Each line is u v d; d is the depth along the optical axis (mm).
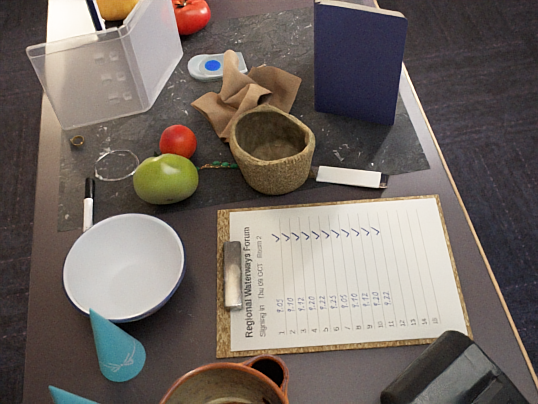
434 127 2190
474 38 2444
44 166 996
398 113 1022
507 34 2448
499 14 2519
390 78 929
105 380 788
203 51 1133
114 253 878
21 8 2701
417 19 2526
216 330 820
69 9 1226
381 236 884
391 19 846
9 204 2090
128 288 859
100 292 853
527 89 2273
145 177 877
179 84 1087
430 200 915
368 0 1194
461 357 714
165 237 860
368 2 1191
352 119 1020
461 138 2156
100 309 829
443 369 707
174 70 1108
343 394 763
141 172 882
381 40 880
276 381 726
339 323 811
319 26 893
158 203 911
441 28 2487
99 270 866
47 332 830
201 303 843
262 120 948
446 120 2206
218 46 1139
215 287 856
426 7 2566
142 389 779
